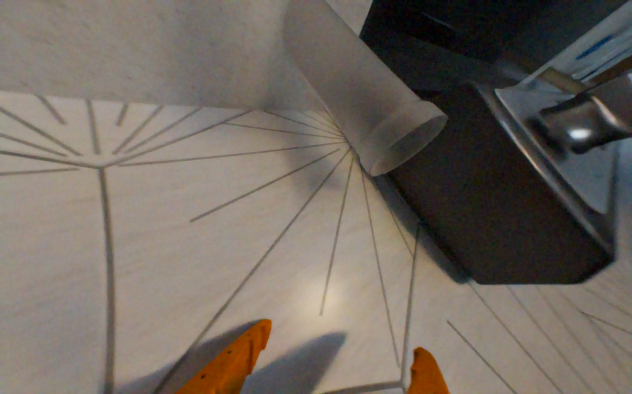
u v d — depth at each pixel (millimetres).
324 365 101
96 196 106
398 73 196
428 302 146
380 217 177
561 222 117
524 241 131
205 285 101
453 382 122
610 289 249
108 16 112
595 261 113
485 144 132
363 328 118
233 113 181
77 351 79
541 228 123
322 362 101
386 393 106
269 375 92
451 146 149
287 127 201
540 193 119
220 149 152
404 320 131
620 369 181
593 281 247
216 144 153
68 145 116
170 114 153
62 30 111
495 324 158
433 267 167
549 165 127
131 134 132
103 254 95
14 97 121
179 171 130
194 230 113
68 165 110
